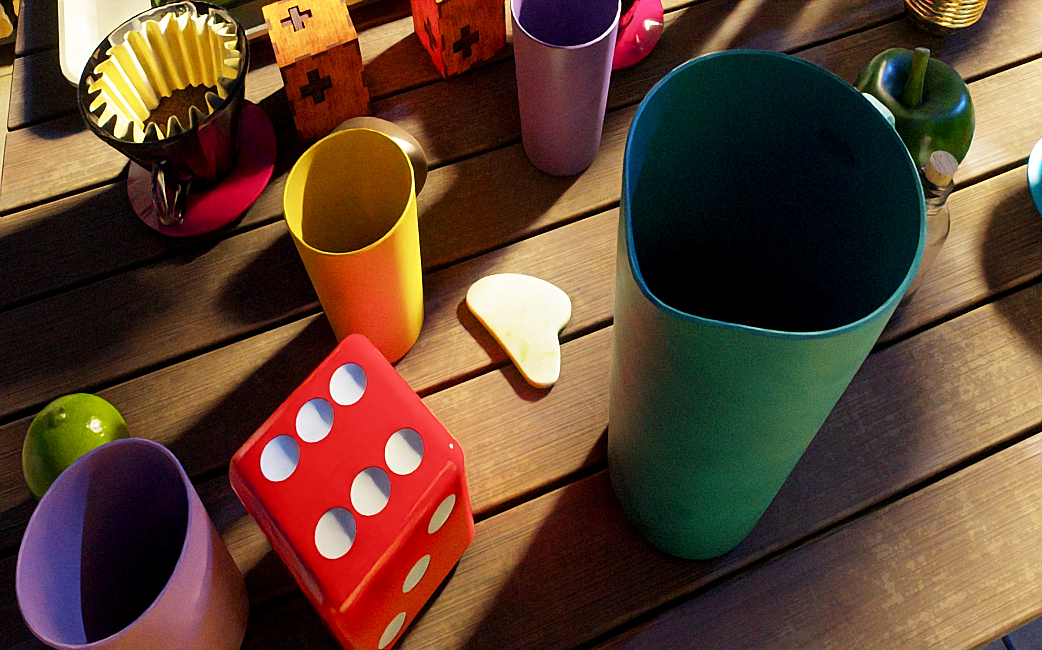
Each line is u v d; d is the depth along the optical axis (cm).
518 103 57.6
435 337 47.5
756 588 39.8
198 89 52.9
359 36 61.6
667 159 33.5
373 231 47.2
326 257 38.0
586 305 48.6
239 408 45.2
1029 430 44.4
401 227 39.2
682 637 38.6
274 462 34.0
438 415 44.9
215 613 34.6
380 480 33.5
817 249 34.6
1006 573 40.0
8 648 38.5
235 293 49.3
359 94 55.3
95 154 55.5
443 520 35.7
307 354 47.0
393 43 61.1
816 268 35.0
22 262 50.7
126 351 47.2
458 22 56.1
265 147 53.9
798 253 35.8
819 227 34.0
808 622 38.9
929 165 40.8
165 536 38.3
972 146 55.2
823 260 34.4
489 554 40.8
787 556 40.6
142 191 51.9
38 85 59.2
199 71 52.9
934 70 46.9
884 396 45.3
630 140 28.4
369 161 43.5
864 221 31.1
